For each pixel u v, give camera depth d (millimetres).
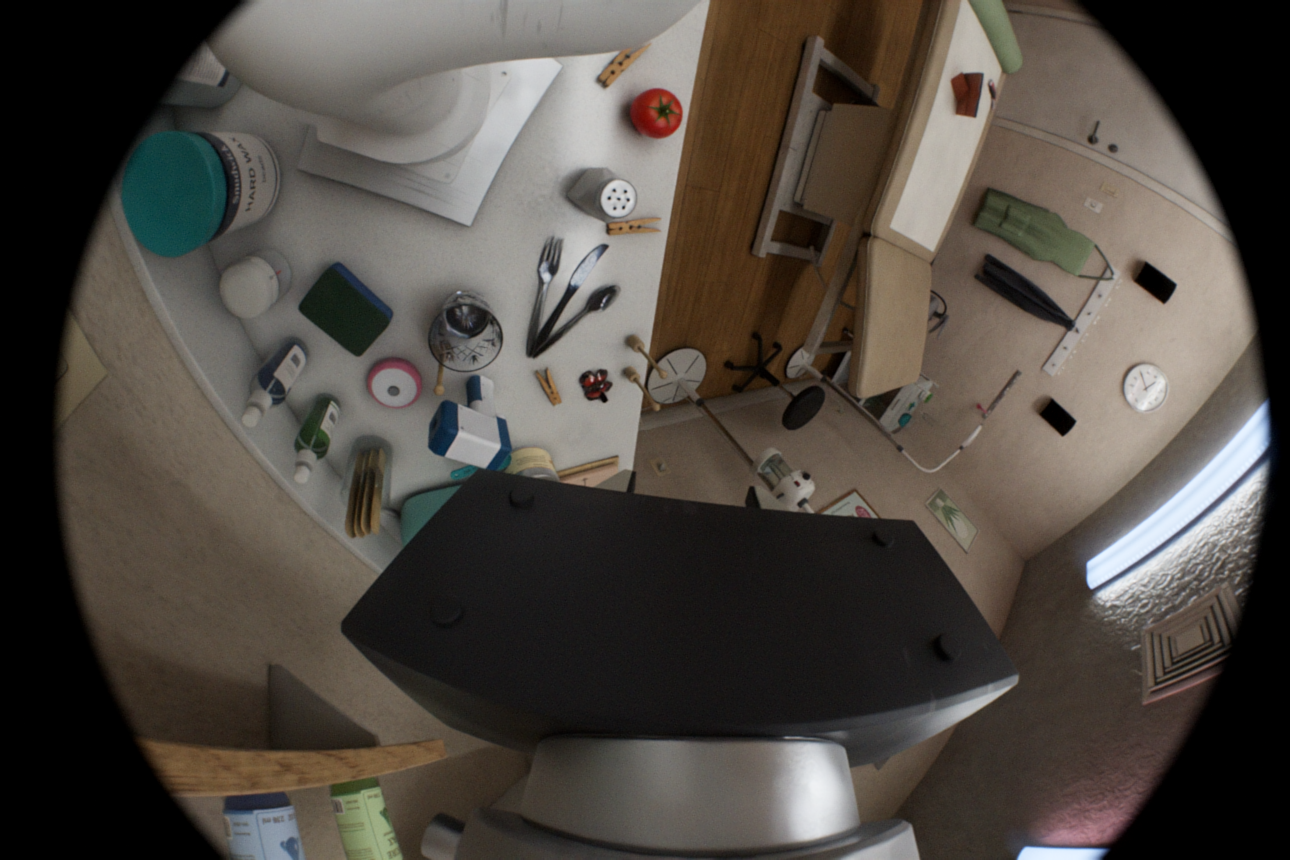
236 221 100
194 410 124
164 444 88
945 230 985
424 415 405
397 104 75
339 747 125
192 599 87
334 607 285
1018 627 1023
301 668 181
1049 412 1254
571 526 68
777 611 52
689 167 1045
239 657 111
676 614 51
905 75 504
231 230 103
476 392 380
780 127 1014
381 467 377
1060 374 1180
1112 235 616
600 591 54
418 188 211
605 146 277
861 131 809
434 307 317
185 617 74
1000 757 469
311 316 216
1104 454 964
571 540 64
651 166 314
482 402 373
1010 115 804
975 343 1692
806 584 58
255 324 192
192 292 103
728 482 1712
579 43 63
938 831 380
